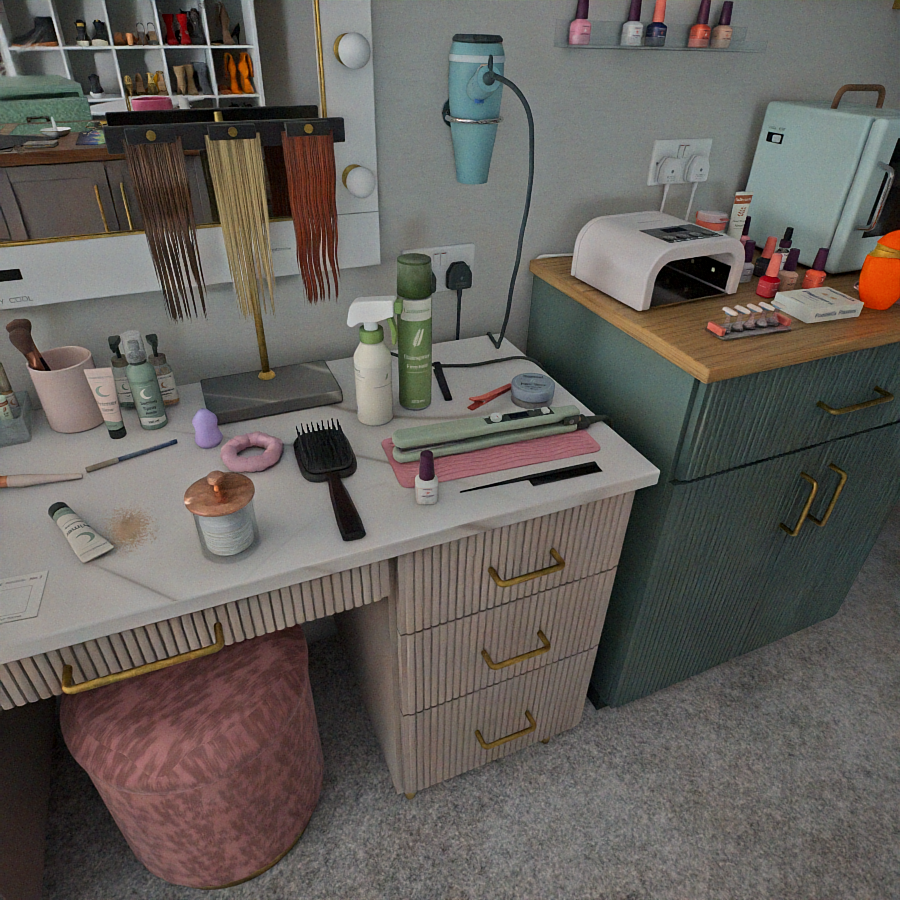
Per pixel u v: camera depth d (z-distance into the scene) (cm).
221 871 104.6
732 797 127.3
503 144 111.7
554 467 90.6
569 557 94.7
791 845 119.8
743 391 93.7
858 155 108.9
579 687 117.7
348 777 129.3
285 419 99.6
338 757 132.8
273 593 75.1
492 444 93.1
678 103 120.9
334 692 145.7
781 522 119.4
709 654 137.5
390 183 107.5
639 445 105.5
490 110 95.7
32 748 111.3
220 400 98.9
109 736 88.2
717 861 117.3
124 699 92.4
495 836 120.5
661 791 128.2
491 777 130.0
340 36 88.9
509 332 133.7
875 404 103.4
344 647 142.4
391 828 121.2
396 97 100.6
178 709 91.4
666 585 114.5
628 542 114.4
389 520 80.3
